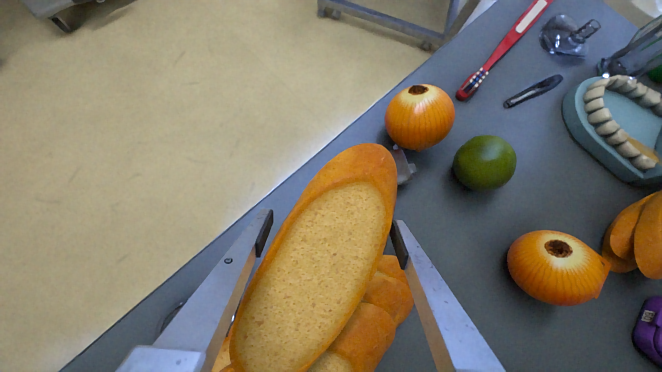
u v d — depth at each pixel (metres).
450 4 1.410
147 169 1.077
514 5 0.465
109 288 0.943
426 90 0.286
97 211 1.011
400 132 0.300
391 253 0.317
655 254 0.296
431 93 0.285
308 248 0.138
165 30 1.275
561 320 0.317
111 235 0.993
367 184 0.147
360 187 0.146
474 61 0.417
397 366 0.283
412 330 0.295
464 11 1.148
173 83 1.200
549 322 0.314
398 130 0.301
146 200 1.043
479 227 0.339
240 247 0.120
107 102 1.139
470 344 0.086
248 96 1.223
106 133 1.101
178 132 1.137
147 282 0.962
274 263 0.134
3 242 0.946
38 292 0.915
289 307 0.135
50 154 1.051
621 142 0.359
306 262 0.138
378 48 1.389
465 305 0.309
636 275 0.344
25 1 1.065
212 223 1.046
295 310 0.135
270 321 0.132
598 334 0.317
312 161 0.339
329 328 0.139
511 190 0.359
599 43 0.462
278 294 0.134
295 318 0.135
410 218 0.332
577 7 0.483
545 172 0.373
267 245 0.304
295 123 1.211
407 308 0.251
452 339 0.087
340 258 0.142
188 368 0.070
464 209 0.343
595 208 0.366
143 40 1.246
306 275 0.137
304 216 0.138
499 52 0.414
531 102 0.407
